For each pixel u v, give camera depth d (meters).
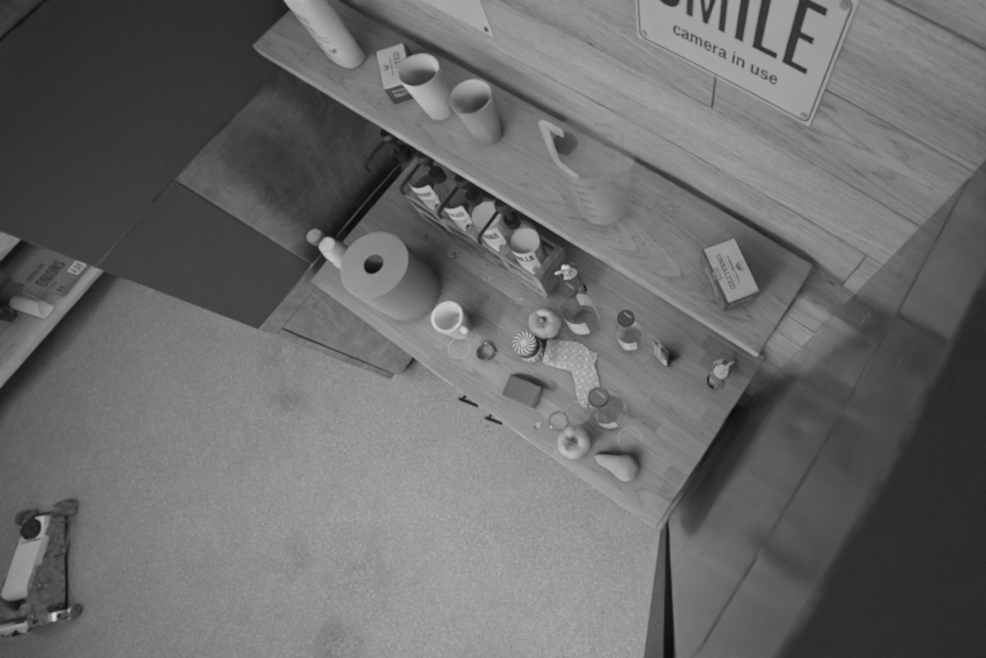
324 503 2.114
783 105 0.565
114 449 2.160
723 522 0.635
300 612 2.008
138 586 2.021
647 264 0.802
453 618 2.012
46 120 0.770
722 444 1.679
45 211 0.832
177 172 0.991
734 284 0.750
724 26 0.513
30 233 0.829
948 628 0.229
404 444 2.177
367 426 2.194
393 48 0.856
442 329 1.265
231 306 1.276
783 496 0.419
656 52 0.609
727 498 0.741
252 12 0.947
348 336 1.753
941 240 0.421
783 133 0.609
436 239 1.427
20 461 2.142
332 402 2.218
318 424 2.194
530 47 0.751
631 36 0.609
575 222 0.819
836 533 0.256
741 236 0.815
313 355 2.269
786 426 0.633
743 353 1.351
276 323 1.439
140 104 0.872
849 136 0.550
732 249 0.763
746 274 0.754
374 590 2.033
